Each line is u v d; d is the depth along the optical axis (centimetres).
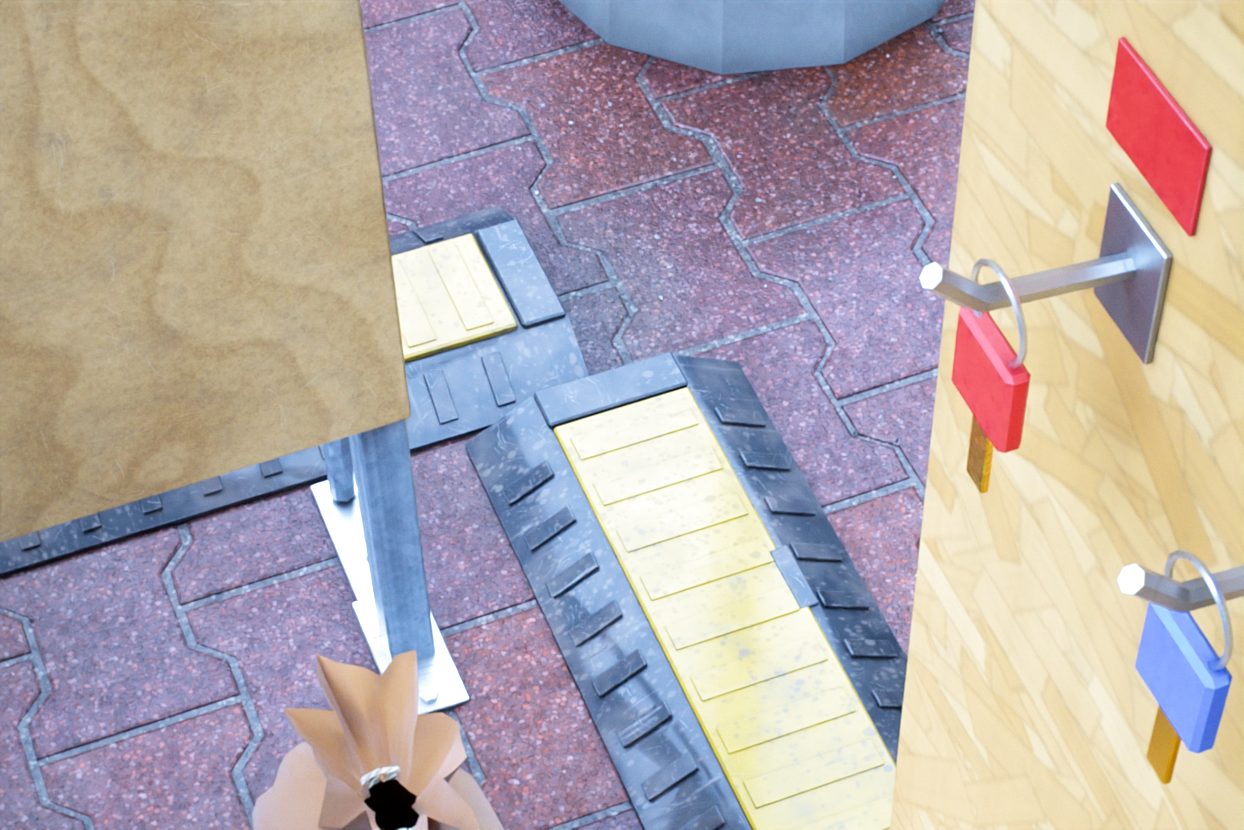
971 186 64.2
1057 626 67.5
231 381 169.9
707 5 240.6
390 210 235.1
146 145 153.1
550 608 204.7
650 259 230.2
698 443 210.3
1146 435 58.8
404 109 243.7
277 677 202.2
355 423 177.2
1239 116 50.3
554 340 220.0
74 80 147.7
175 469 174.0
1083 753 68.4
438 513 212.3
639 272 229.3
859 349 222.5
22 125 148.7
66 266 157.6
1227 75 50.3
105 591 208.1
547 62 247.6
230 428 173.1
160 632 205.3
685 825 189.8
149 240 158.5
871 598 204.7
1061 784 70.6
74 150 151.4
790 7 240.8
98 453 170.2
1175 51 52.0
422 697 199.2
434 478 214.7
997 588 70.8
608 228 232.8
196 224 159.0
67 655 204.1
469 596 206.7
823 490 212.7
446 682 200.7
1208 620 58.5
